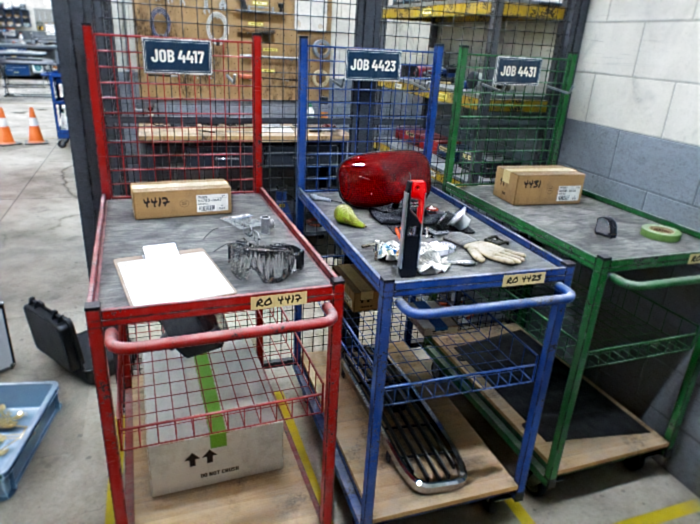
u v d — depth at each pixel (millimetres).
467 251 1600
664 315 2096
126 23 3460
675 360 2065
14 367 2537
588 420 2062
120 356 1483
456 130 2239
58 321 2258
